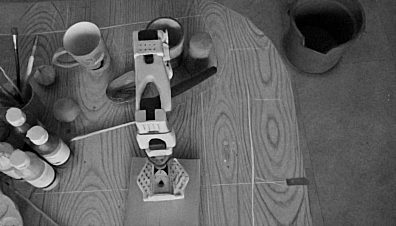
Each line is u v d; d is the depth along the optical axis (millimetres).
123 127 965
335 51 1645
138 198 887
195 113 974
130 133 959
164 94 708
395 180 1662
